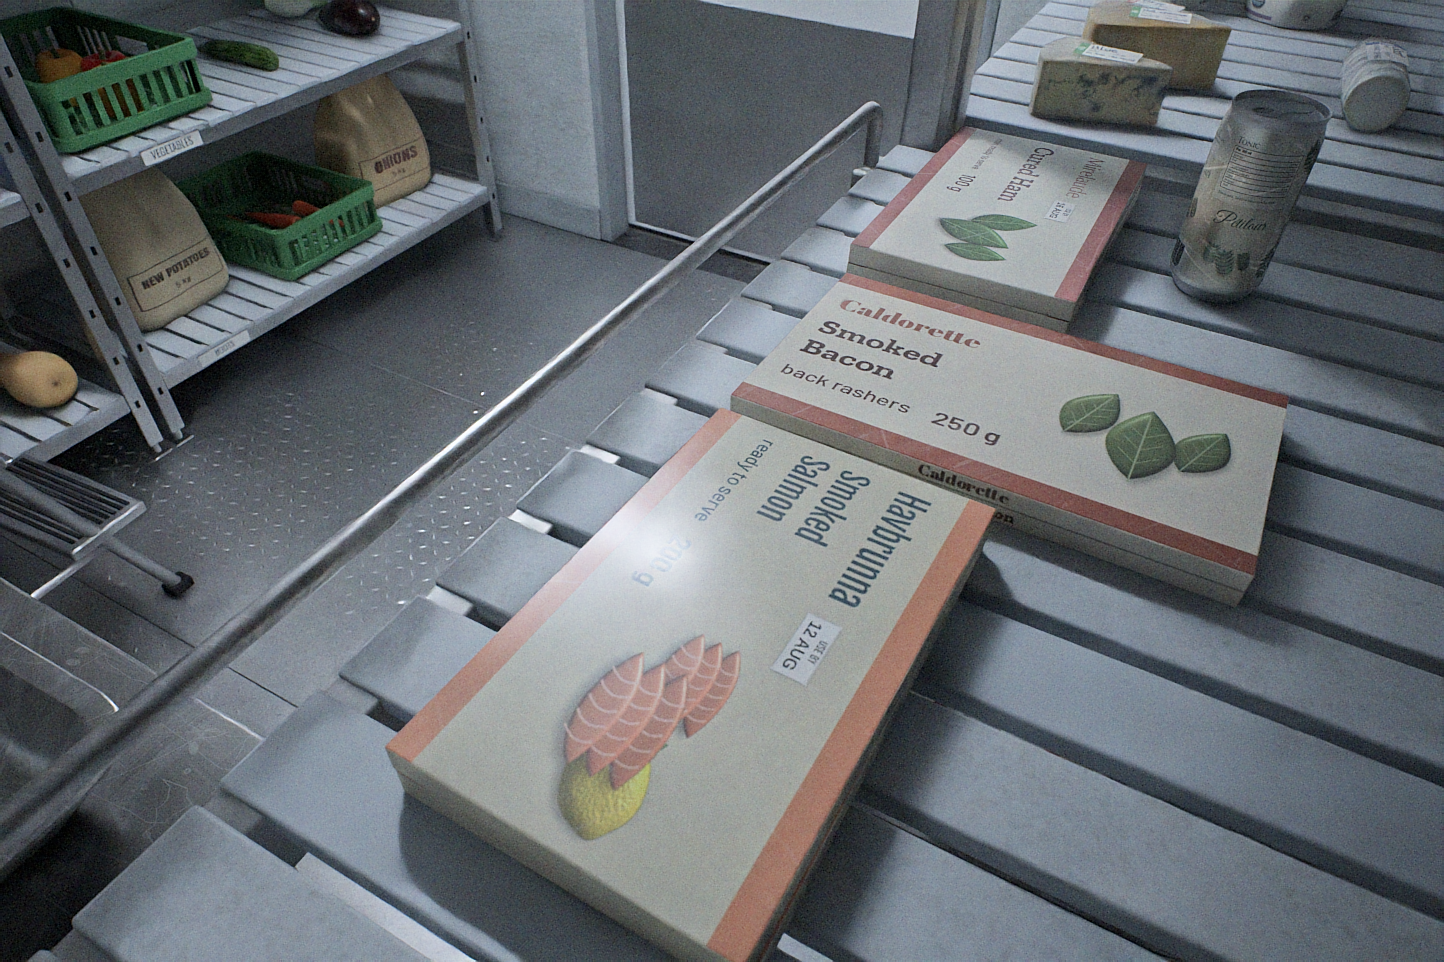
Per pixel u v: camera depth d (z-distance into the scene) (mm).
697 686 326
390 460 1891
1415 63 908
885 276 568
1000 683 360
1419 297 579
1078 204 610
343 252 2198
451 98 2568
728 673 330
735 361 518
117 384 1765
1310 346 537
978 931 291
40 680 415
